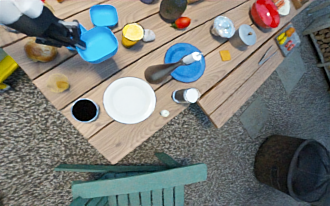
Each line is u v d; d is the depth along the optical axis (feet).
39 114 3.559
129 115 2.045
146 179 2.711
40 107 3.574
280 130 7.179
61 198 3.652
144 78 2.149
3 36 1.511
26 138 3.420
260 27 3.146
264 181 6.061
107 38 1.390
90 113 1.707
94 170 3.475
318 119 8.896
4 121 3.257
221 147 5.698
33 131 3.488
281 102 7.240
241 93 4.191
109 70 1.971
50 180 3.579
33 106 3.509
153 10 2.218
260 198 6.611
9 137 3.284
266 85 6.792
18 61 1.562
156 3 2.239
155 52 2.218
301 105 8.047
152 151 4.695
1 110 3.241
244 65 4.277
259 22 2.861
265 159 5.958
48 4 1.680
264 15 3.172
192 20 2.471
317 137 8.819
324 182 4.792
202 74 2.430
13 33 1.545
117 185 2.509
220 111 3.893
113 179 2.492
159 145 4.786
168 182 2.872
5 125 3.262
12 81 3.339
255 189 6.466
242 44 2.576
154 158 4.710
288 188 4.969
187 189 5.118
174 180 2.922
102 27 1.289
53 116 3.692
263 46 4.667
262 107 6.608
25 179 3.372
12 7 0.708
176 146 5.002
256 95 6.495
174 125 4.995
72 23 0.985
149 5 2.195
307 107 8.331
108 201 3.278
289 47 5.150
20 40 1.601
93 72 1.894
